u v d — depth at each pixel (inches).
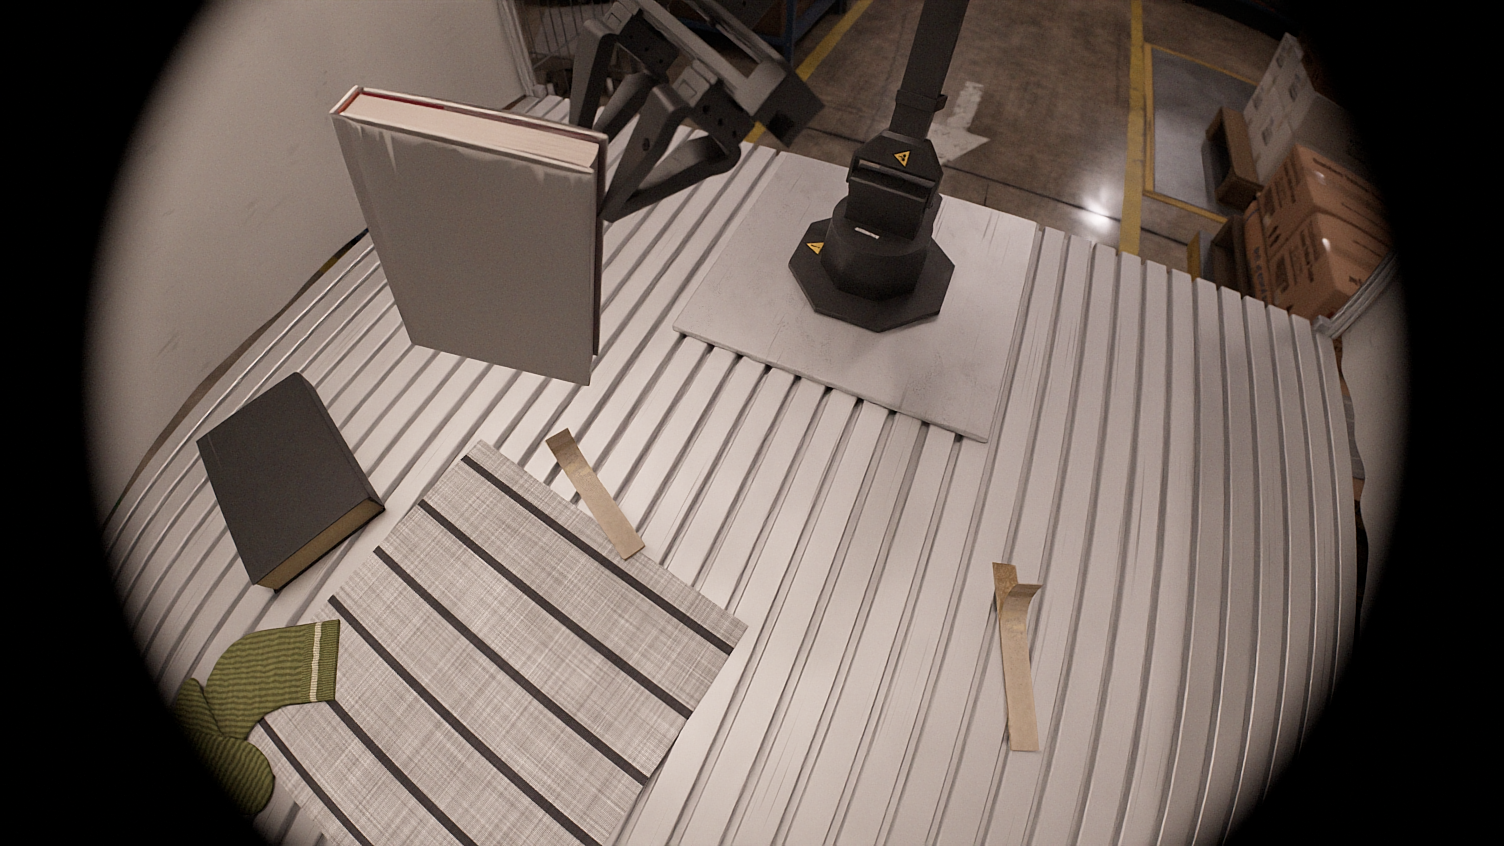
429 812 17.03
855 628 21.06
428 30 31.69
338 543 22.15
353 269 30.92
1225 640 19.89
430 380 26.70
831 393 26.25
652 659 19.99
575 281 13.10
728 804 17.52
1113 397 26.05
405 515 23.06
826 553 22.16
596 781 17.80
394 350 27.70
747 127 10.70
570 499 23.42
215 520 22.58
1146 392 26.20
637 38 11.18
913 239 26.57
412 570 21.63
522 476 23.91
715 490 23.62
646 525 23.29
